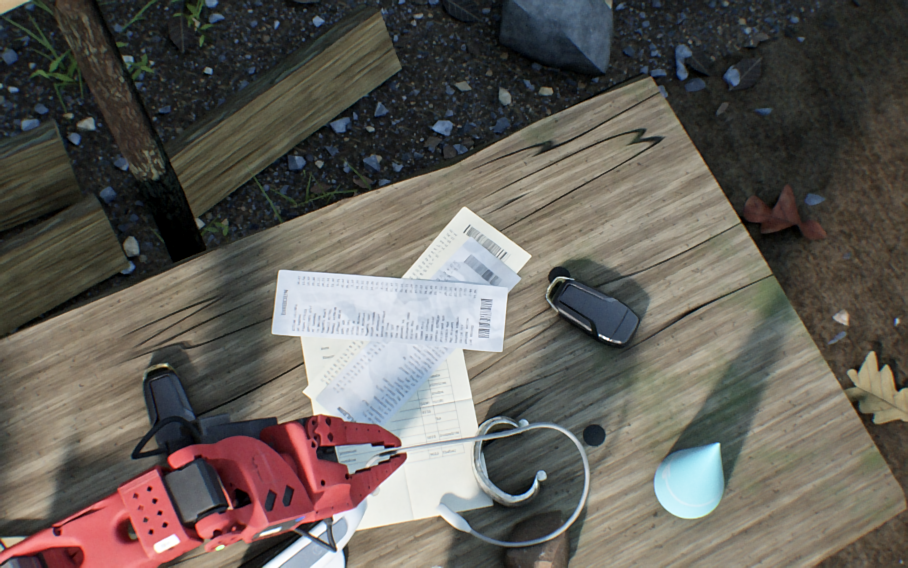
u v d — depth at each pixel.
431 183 1.332
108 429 1.263
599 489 1.247
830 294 1.992
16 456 1.255
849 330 1.976
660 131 1.347
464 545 1.232
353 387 1.273
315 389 1.273
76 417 1.266
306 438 0.999
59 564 1.044
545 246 1.313
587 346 1.285
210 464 0.976
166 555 0.960
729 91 2.091
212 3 2.134
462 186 1.331
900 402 1.938
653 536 1.234
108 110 1.286
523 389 1.273
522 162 1.338
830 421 1.264
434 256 1.310
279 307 1.296
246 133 2.006
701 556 1.229
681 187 1.330
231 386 1.275
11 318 1.971
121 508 0.968
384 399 1.269
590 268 1.307
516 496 1.223
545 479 1.227
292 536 1.235
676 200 1.327
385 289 1.300
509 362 1.281
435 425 1.264
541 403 1.270
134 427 1.263
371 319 1.291
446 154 2.066
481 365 1.280
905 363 1.962
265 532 0.979
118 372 1.278
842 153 2.056
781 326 1.290
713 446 1.122
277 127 2.030
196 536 0.968
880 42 2.111
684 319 1.292
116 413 1.267
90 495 1.245
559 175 1.334
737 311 1.295
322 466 1.002
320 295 1.299
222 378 1.277
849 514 1.239
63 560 1.050
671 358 1.282
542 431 1.262
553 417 1.266
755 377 1.276
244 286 1.302
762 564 1.226
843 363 1.962
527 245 1.314
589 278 1.304
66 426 1.263
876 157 2.055
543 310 1.295
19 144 1.966
